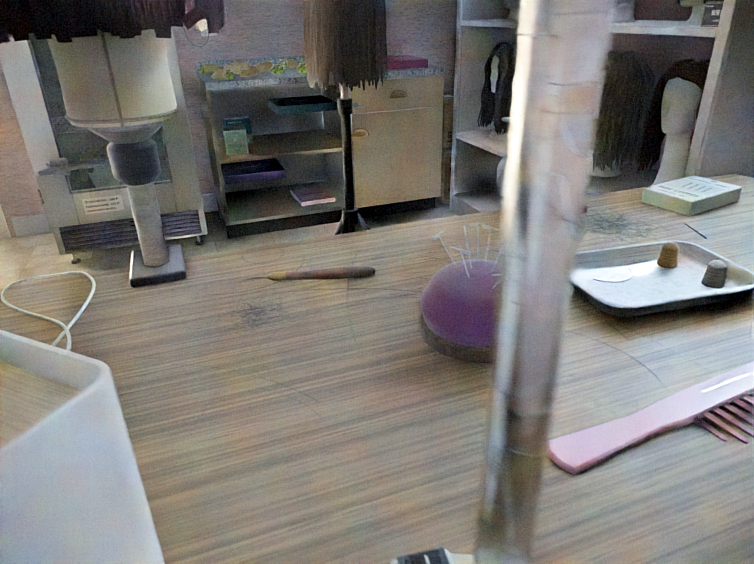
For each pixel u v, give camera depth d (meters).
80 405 0.148
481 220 0.703
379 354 0.438
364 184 3.107
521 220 0.097
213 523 0.297
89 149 2.761
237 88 2.689
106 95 0.458
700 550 0.277
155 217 0.554
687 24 1.781
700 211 0.708
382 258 0.604
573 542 0.282
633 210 0.724
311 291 0.538
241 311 0.505
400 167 3.141
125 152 0.509
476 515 0.298
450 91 3.680
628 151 2.214
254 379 0.412
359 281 0.555
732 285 0.524
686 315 0.482
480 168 3.295
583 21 0.081
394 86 2.936
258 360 0.434
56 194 2.537
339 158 3.245
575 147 0.089
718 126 1.665
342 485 0.319
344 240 0.653
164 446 0.351
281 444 0.350
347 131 1.719
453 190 3.270
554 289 0.101
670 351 0.433
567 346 0.443
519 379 0.110
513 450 0.118
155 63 0.475
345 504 0.307
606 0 0.081
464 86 3.045
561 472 0.324
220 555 0.280
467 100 3.085
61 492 0.147
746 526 0.289
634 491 0.311
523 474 0.121
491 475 0.125
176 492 0.317
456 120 3.090
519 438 0.116
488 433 0.122
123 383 0.411
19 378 0.175
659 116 1.991
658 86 1.924
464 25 2.834
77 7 0.377
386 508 0.304
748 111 1.683
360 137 2.986
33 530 0.141
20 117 2.367
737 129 1.698
